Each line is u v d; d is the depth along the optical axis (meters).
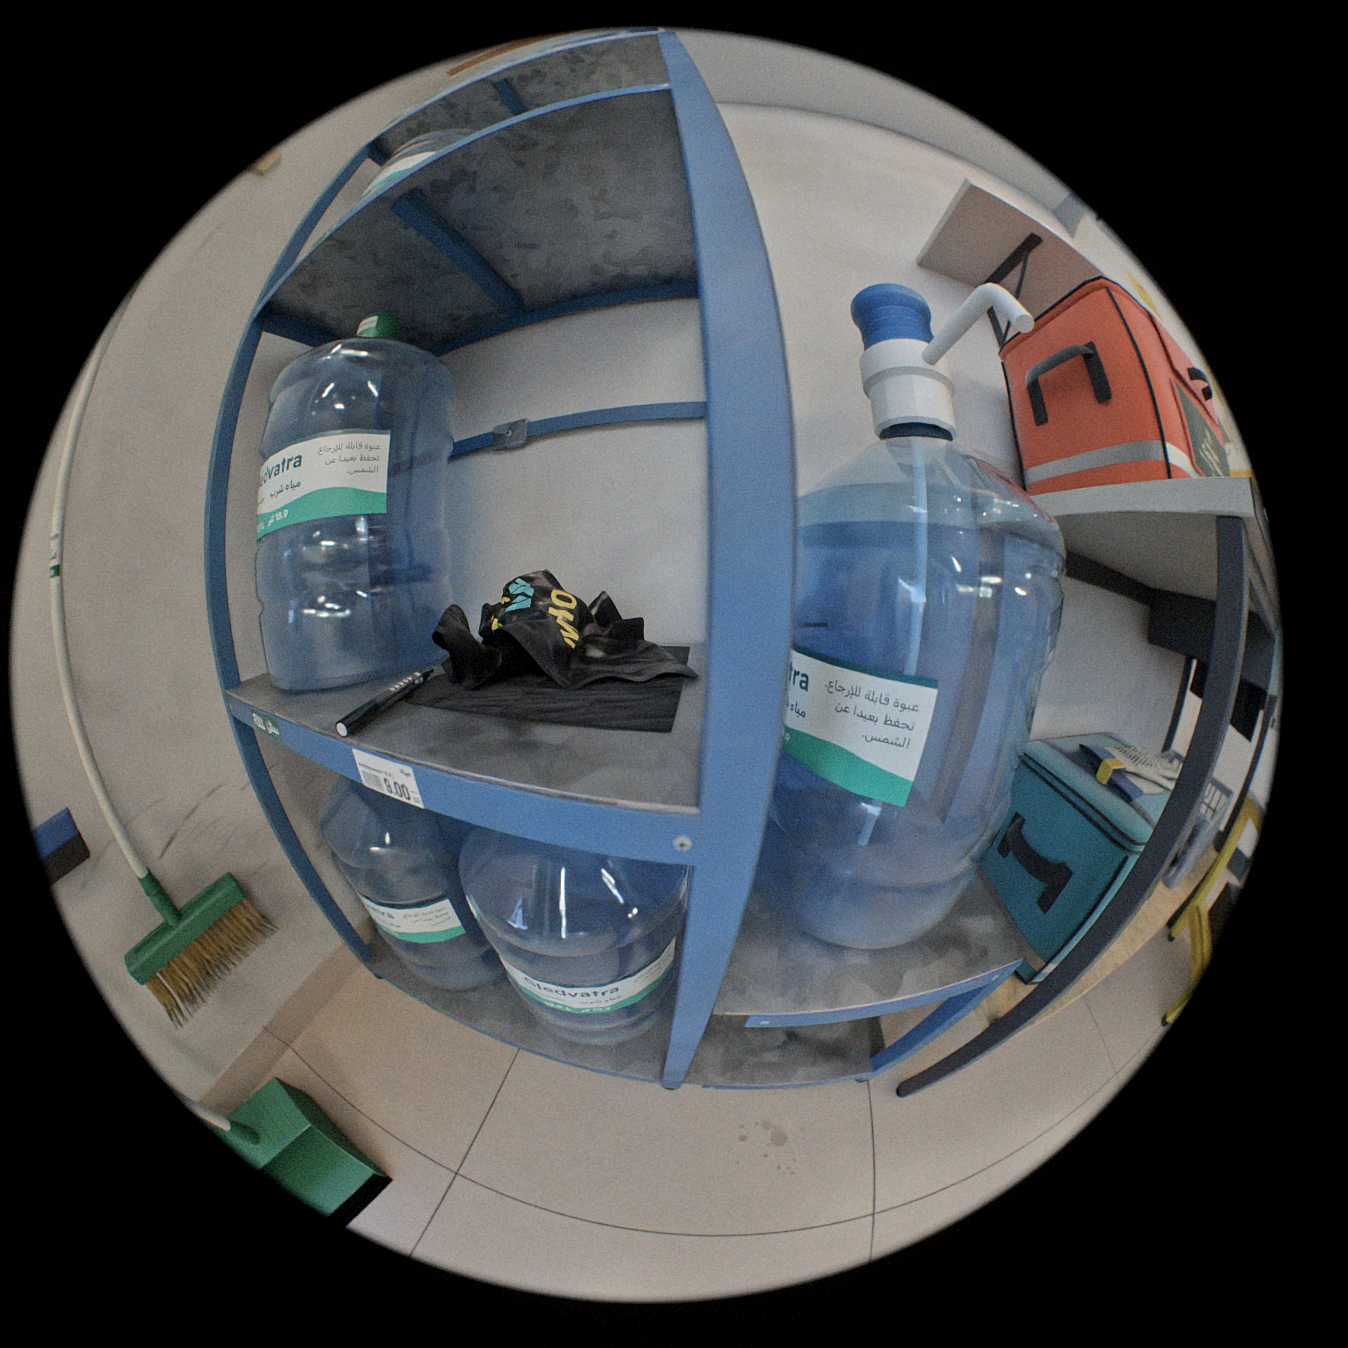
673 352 0.380
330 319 0.224
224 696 0.247
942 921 0.216
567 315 0.382
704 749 0.131
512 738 0.199
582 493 0.459
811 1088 0.254
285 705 0.222
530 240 0.218
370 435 0.232
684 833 0.142
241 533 0.278
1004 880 0.279
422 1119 0.157
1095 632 0.313
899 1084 0.194
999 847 0.310
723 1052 0.322
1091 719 0.346
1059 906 0.160
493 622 0.329
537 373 0.419
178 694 0.194
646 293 0.342
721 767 0.129
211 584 0.212
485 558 0.511
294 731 0.199
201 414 0.135
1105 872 0.112
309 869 0.340
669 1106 0.263
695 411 0.389
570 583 0.495
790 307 0.323
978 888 0.235
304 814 0.405
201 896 0.144
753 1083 0.260
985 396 0.284
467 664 0.275
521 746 0.190
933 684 0.166
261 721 0.218
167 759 0.164
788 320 0.332
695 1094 0.282
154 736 0.147
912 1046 0.188
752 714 0.122
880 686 0.190
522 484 0.470
